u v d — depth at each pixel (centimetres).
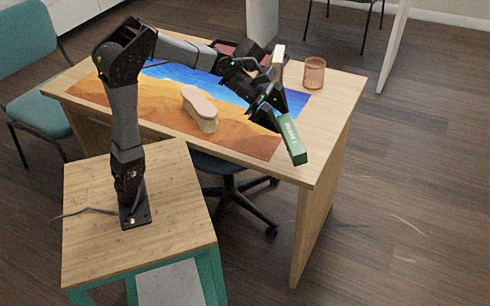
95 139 165.3
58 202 194.5
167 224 89.6
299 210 119.5
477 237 175.1
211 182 202.6
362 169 207.6
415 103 250.1
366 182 200.7
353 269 164.5
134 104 76.3
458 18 325.1
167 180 99.8
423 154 215.2
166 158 105.8
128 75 71.1
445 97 254.3
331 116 123.4
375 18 343.5
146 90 135.9
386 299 154.6
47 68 290.6
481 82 266.4
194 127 120.4
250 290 158.4
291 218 184.7
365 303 153.6
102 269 81.4
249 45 91.7
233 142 115.0
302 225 124.2
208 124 116.8
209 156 147.0
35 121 172.3
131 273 83.6
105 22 347.6
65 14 307.1
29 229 182.7
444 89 261.0
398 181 200.8
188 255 86.4
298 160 94.1
